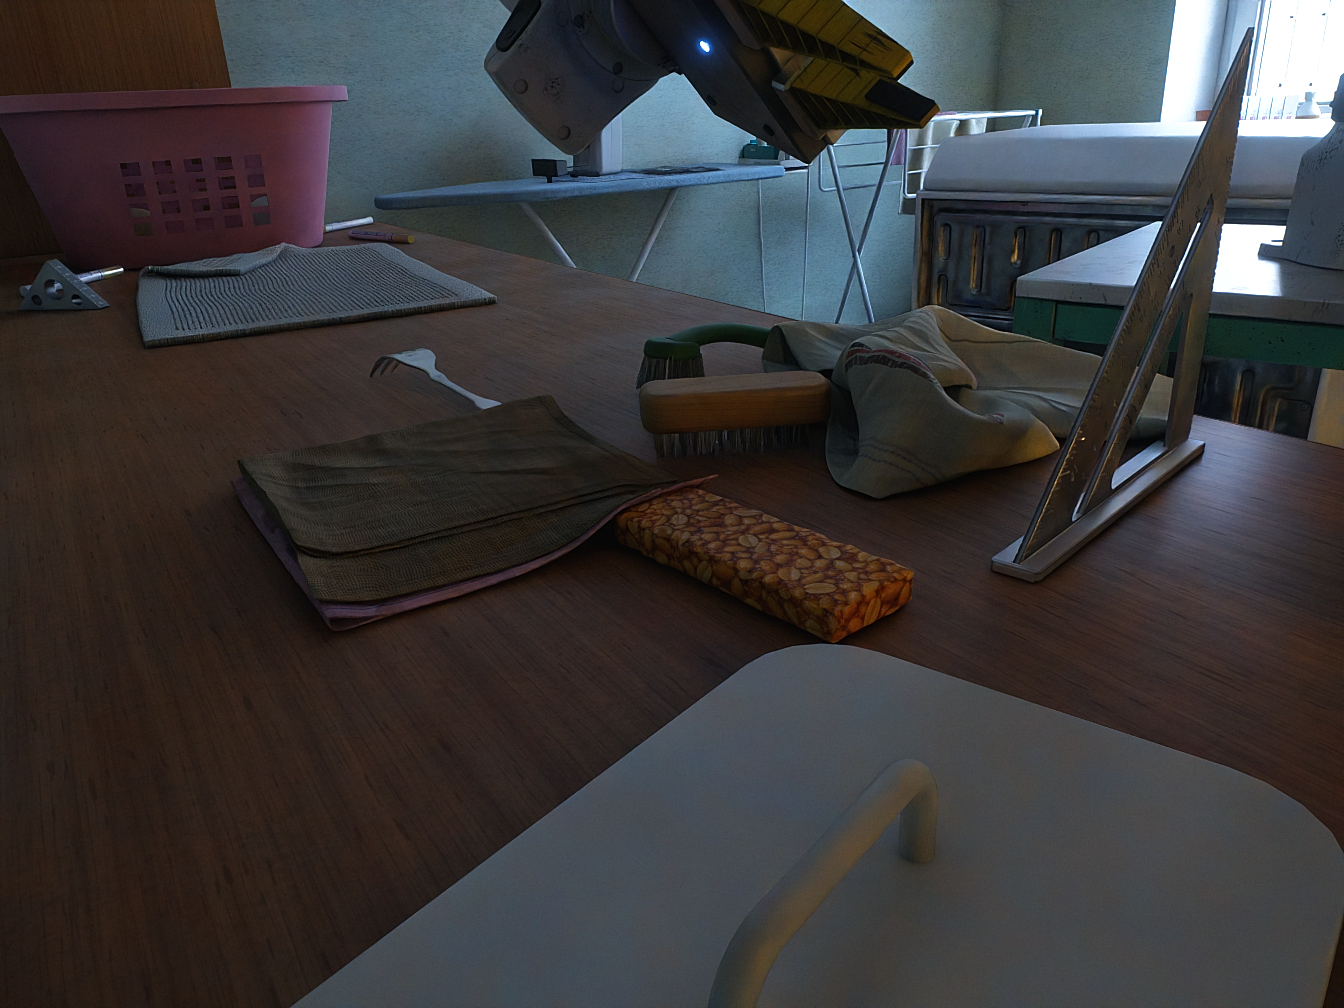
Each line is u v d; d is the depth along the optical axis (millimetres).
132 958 214
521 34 474
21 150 1139
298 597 372
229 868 239
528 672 316
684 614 347
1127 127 2034
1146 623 328
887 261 3629
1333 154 766
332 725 293
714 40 407
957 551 384
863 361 479
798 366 609
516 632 340
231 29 2300
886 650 319
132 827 254
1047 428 471
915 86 3459
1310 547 375
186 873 238
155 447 550
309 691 311
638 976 193
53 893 234
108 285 1110
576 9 479
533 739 282
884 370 466
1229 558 369
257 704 305
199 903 229
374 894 229
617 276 3040
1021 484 446
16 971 212
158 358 757
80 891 234
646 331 772
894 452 438
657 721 288
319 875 235
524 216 2821
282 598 371
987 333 604
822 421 492
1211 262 442
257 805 260
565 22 481
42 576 399
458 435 517
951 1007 183
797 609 328
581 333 775
